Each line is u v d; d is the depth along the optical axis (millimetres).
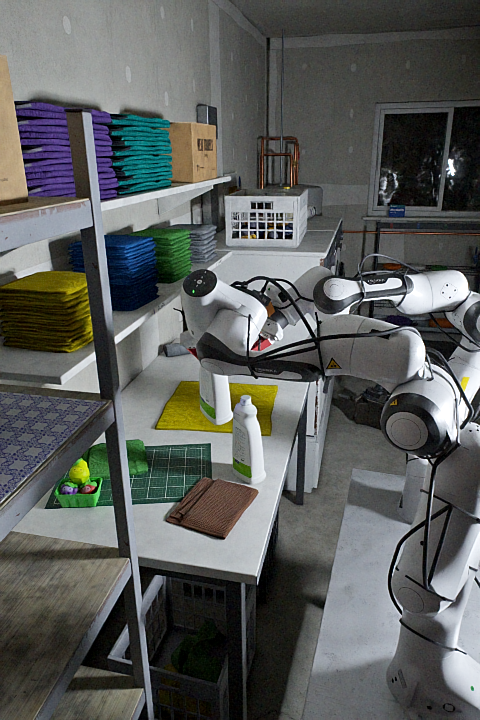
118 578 1104
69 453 874
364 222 4673
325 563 2436
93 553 1169
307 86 4391
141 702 1291
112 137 1402
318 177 4625
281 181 4413
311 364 950
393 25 3955
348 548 1542
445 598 923
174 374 2267
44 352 1259
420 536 968
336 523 2693
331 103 4396
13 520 741
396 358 894
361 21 3813
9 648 950
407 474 1640
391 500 1748
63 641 961
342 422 3678
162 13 2249
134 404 2005
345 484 3003
